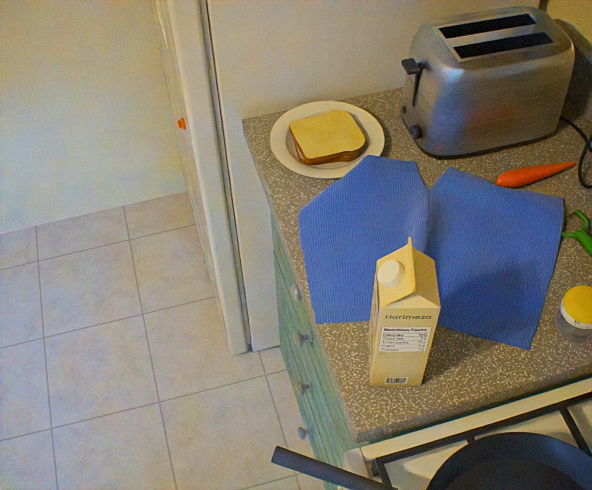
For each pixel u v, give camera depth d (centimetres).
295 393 180.2
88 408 193.9
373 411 92.6
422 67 112.9
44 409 193.9
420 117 118.1
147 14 189.1
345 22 123.0
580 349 97.1
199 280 220.5
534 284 104.0
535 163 120.3
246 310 186.4
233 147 138.6
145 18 189.9
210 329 209.0
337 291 104.5
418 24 127.5
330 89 134.0
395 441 93.0
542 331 99.2
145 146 224.6
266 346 198.9
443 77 108.5
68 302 216.8
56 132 210.6
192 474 181.1
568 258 107.2
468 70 107.1
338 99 136.4
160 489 178.8
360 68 132.0
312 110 128.3
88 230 235.1
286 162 119.7
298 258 109.0
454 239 110.0
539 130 120.6
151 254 227.6
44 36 185.2
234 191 148.2
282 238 114.4
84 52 192.6
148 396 195.7
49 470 182.6
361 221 112.9
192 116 130.1
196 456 184.2
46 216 235.5
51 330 210.5
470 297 102.9
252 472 181.0
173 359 203.0
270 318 188.6
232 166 142.5
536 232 110.1
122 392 196.7
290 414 191.0
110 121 213.2
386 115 129.2
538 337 98.6
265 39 121.3
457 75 107.6
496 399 95.4
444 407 92.6
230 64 123.4
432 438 93.1
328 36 124.4
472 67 107.3
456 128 115.1
